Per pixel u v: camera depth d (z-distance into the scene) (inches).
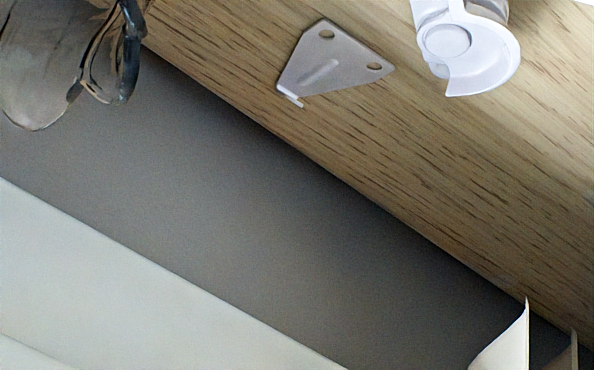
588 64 15.06
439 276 19.81
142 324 14.01
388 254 18.96
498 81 14.19
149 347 13.97
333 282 17.69
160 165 15.86
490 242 18.91
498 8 13.81
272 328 15.71
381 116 16.44
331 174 18.59
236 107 16.66
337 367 16.35
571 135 16.34
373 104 16.24
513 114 16.09
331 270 17.75
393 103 16.17
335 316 17.44
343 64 15.49
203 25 15.23
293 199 17.68
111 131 15.41
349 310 17.73
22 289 12.91
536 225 18.35
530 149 16.71
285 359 15.63
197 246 15.84
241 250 16.45
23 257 13.08
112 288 13.87
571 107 15.83
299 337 16.70
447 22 13.80
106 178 15.05
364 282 18.25
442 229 18.73
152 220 15.39
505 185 17.53
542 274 19.57
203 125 16.78
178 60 15.88
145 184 15.53
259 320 16.22
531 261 19.26
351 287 17.96
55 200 14.31
